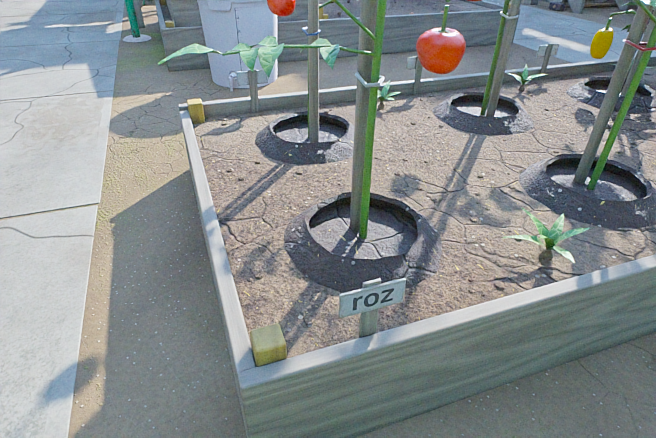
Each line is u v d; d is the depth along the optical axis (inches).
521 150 45.93
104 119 68.07
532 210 36.52
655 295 30.97
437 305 27.44
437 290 28.54
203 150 44.87
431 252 30.76
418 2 123.84
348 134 45.35
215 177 40.33
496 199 37.87
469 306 27.41
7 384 29.92
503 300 25.95
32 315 35.02
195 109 49.60
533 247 32.42
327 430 25.63
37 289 37.42
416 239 32.75
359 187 31.45
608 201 35.17
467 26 106.74
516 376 30.35
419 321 24.53
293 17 94.54
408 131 49.58
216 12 74.08
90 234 43.87
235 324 24.40
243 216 35.20
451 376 27.23
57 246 42.23
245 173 41.03
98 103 73.67
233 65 78.97
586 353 32.27
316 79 42.28
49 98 75.26
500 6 114.20
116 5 150.27
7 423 27.65
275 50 21.77
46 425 27.58
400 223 34.43
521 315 26.16
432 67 23.49
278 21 93.93
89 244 42.55
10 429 27.34
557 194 36.92
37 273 39.06
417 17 101.16
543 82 65.05
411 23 101.44
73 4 150.49
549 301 26.40
